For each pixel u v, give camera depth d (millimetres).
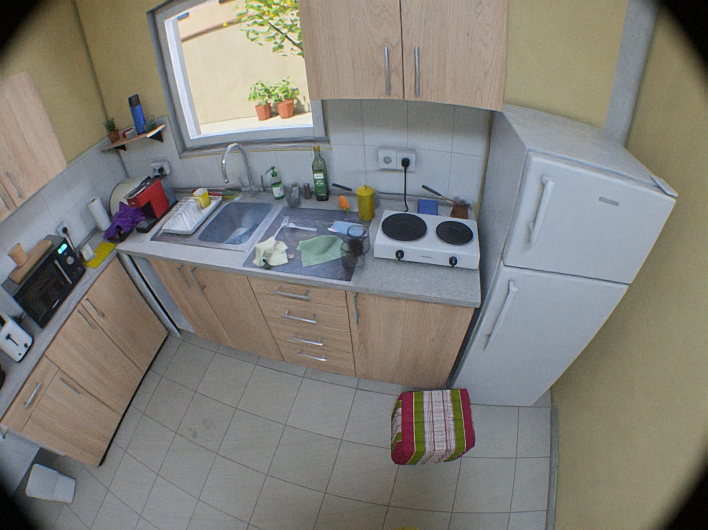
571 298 865
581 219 672
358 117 1270
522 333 1047
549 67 852
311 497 1263
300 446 1488
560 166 603
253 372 1851
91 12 930
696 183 500
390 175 1438
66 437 994
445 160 1306
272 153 1502
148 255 1366
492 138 1101
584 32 679
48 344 966
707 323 443
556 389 1460
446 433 1199
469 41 693
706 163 447
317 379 1801
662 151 653
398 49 776
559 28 715
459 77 789
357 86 901
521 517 1014
